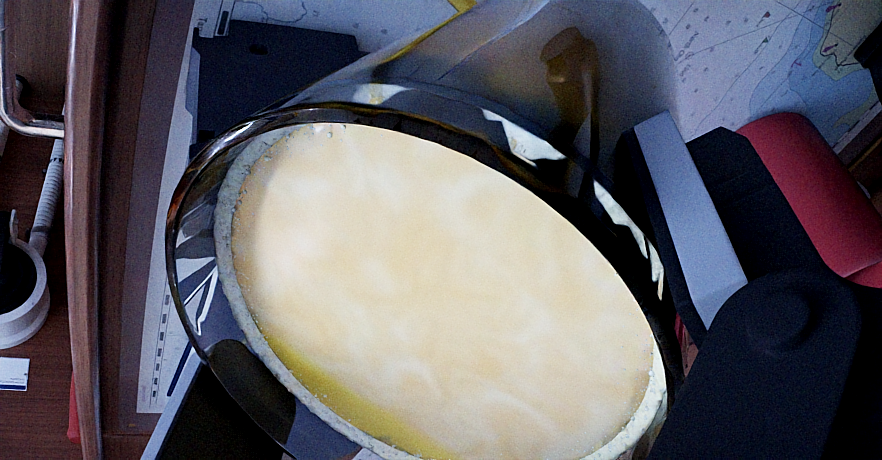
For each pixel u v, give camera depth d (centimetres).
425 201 8.0
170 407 10.1
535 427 9.7
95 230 23.5
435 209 8.0
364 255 9.0
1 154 93.4
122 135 23.4
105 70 18.2
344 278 9.4
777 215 5.9
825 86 30.9
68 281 25.4
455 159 7.5
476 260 8.3
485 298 8.6
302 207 8.9
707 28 26.0
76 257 24.1
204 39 19.1
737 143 7.1
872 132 35.6
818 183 28.2
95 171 21.1
